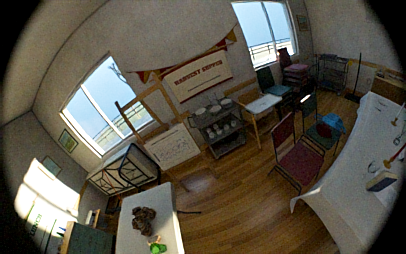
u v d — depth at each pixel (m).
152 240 0.418
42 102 0.583
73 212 0.720
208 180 1.504
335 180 0.302
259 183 1.148
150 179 1.688
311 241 0.353
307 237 0.409
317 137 0.780
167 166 1.209
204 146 2.056
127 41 0.895
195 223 1.034
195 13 0.939
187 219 1.108
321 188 0.334
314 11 0.843
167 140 1.128
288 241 0.486
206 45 1.212
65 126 0.992
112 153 1.568
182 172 1.827
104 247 0.609
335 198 0.239
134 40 0.922
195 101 1.582
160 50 1.096
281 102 1.480
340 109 1.110
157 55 1.117
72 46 0.566
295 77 1.443
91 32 0.617
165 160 1.185
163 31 0.977
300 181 0.617
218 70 1.403
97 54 0.813
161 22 0.904
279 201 0.861
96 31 0.645
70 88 0.819
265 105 1.176
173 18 0.915
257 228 0.745
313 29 1.207
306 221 0.536
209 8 0.929
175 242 0.431
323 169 0.794
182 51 1.180
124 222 0.615
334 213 0.207
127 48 0.942
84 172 1.453
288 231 0.566
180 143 1.159
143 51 1.034
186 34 1.073
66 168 1.043
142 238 0.476
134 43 0.942
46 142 0.741
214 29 1.112
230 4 0.930
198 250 0.733
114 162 1.380
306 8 0.948
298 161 0.747
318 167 0.593
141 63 1.103
